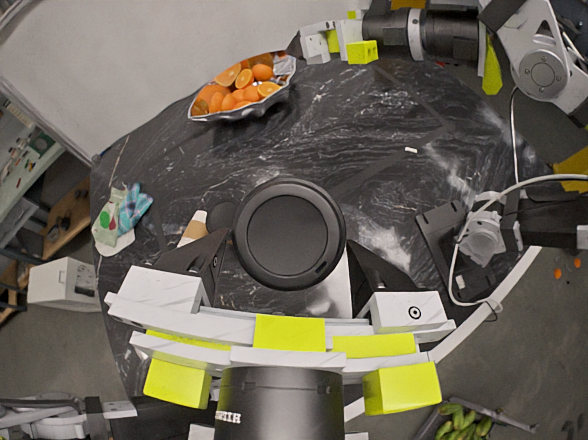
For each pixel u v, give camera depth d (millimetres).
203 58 689
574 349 690
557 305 872
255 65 643
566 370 655
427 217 450
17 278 1473
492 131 520
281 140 599
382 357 87
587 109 72
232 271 480
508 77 1750
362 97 628
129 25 456
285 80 665
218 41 650
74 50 403
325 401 70
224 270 483
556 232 164
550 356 755
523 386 746
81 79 486
